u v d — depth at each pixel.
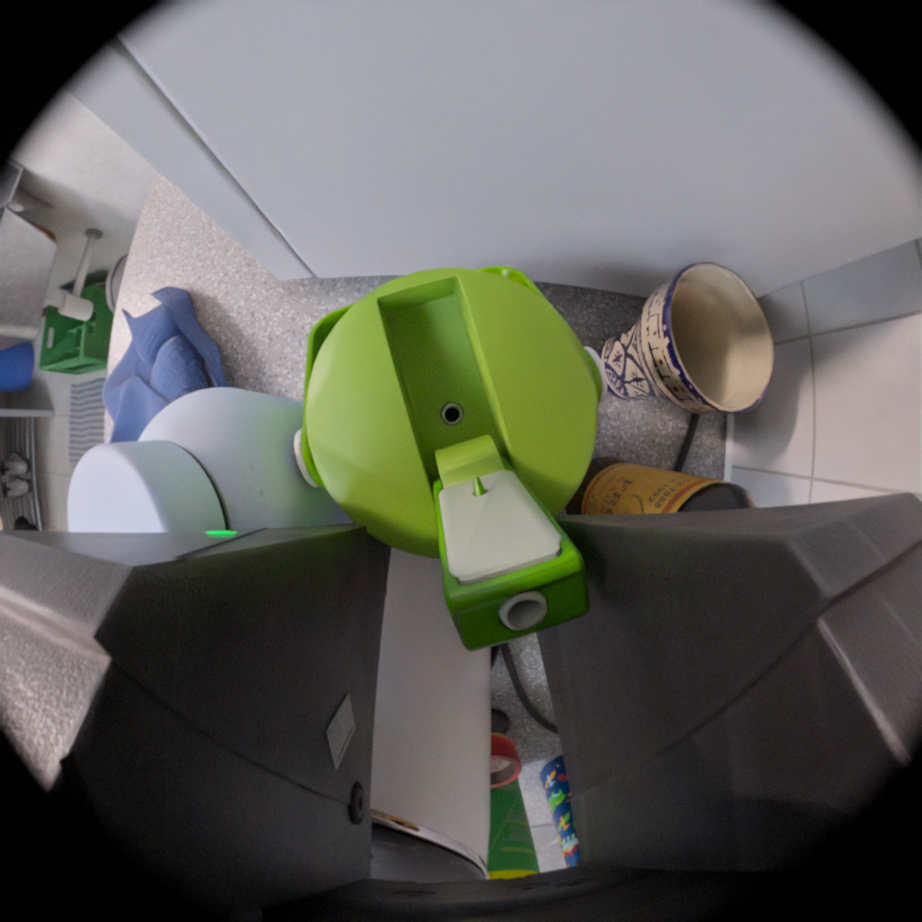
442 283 0.076
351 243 0.186
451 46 0.057
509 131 0.097
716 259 0.165
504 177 0.127
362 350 0.074
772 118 0.055
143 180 0.498
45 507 1.052
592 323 0.266
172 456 0.061
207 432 0.075
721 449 0.279
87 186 0.412
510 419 0.076
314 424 0.074
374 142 0.102
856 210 0.072
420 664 0.128
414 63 0.064
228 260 0.244
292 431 0.094
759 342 0.160
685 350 0.221
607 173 0.114
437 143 0.105
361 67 0.063
